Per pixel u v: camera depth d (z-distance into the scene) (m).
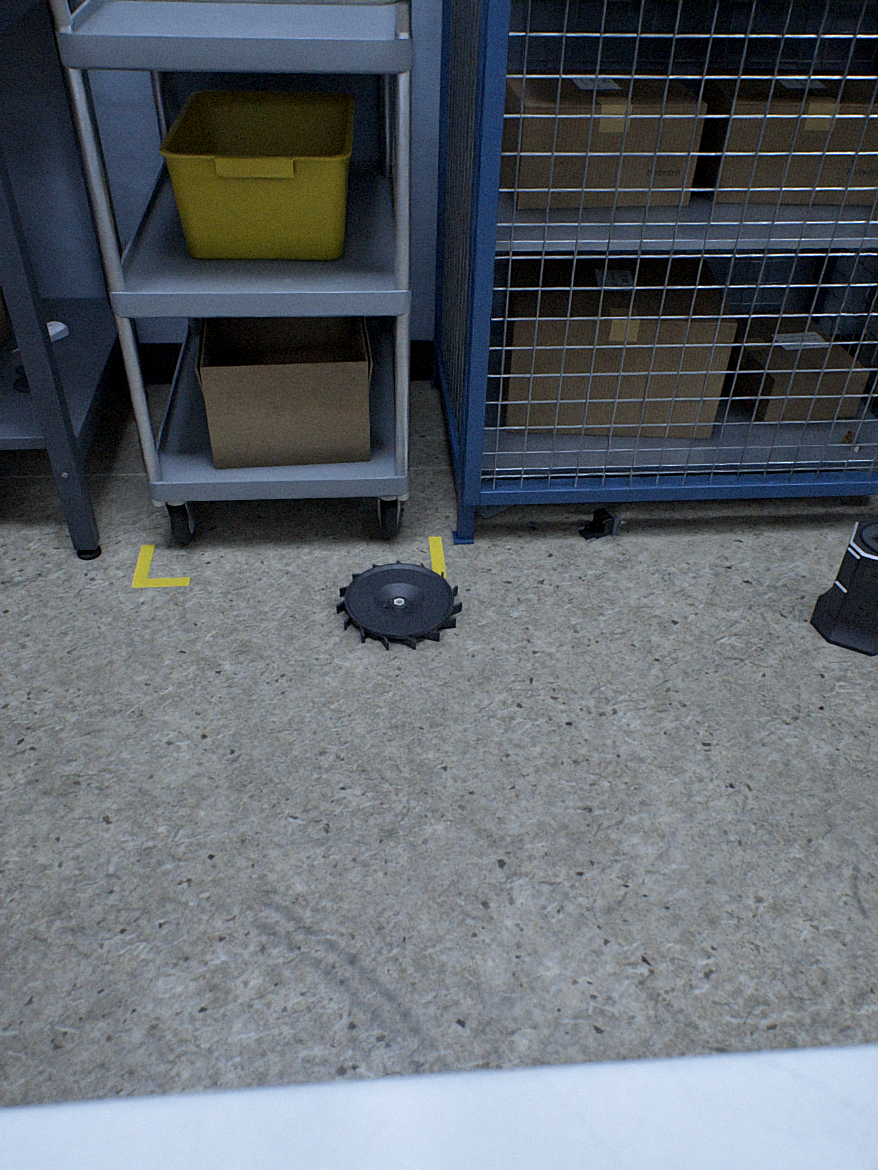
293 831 1.339
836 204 1.695
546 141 1.577
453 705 1.527
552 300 1.810
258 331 1.969
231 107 1.795
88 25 1.375
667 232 1.578
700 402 1.680
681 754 1.464
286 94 1.786
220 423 1.691
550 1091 0.372
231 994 1.161
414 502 1.948
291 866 1.297
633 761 1.451
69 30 1.241
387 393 1.979
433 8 1.852
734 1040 1.136
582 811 1.378
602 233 1.567
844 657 1.636
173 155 1.491
